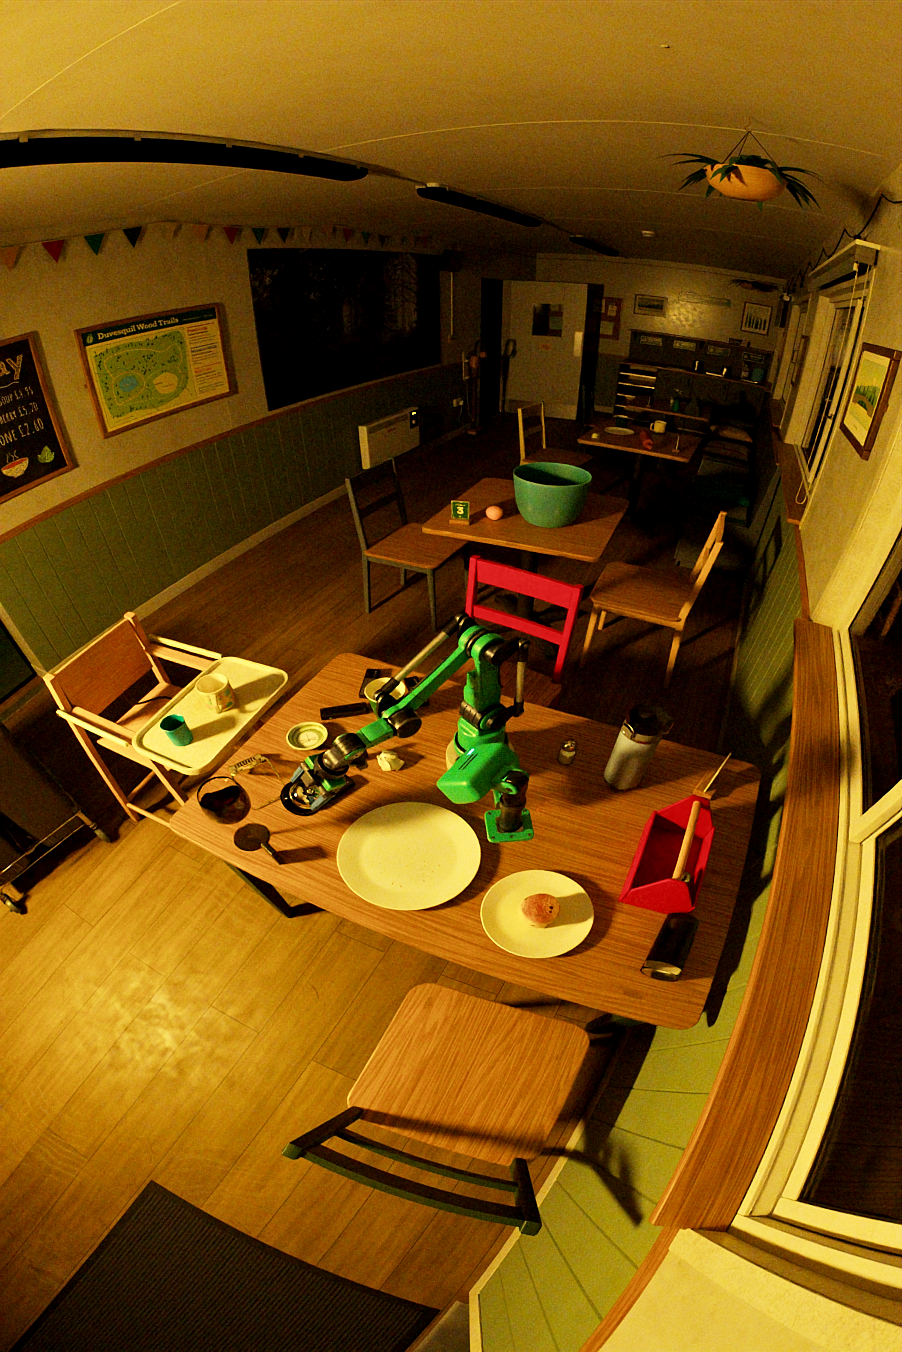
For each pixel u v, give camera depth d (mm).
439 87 665
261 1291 580
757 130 712
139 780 2019
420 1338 486
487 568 1720
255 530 3500
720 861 1016
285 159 1082
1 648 2230
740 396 5341
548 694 1807
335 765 891
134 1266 563
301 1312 534
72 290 1594
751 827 1077
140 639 1560
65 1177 769
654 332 5440
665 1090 762
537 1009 1381
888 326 952
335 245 2776
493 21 346
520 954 865
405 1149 1026
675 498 4261
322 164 1206
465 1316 560
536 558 2445
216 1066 1185
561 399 6073
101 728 1311
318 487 3911
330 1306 566
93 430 2121
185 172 1108
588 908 936
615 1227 479
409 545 2607
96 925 1509
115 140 634
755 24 230
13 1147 798
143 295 1924
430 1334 500
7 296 1352
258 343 2741
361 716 1340
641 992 812
